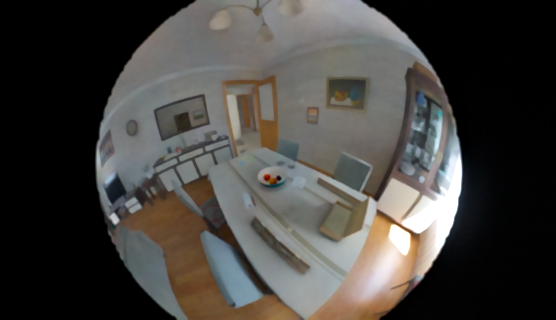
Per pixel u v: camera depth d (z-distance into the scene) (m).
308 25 0.678
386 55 0.533
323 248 0.457
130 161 1.060
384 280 0.422
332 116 1.673
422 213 0.541
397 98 0.756
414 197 0.667
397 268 0.441
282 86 2.211
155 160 1.580
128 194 0.969
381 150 1.221
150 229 0.969
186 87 1.536
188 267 0.728
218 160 2.299
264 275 0.364
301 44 1.222
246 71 2.220
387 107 0.931
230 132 2.648
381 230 0.993
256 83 2.478
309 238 0.518
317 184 0.897
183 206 1.577
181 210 1.491
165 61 0.644
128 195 0.946
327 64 1.281
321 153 2.162
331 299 0.499
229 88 4.260
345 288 0.560
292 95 2.124
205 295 0.495
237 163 1.302
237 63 1.857
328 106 1.624
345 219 0.556
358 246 0.417
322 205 0.705
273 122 2.554
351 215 0.538
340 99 1.423
